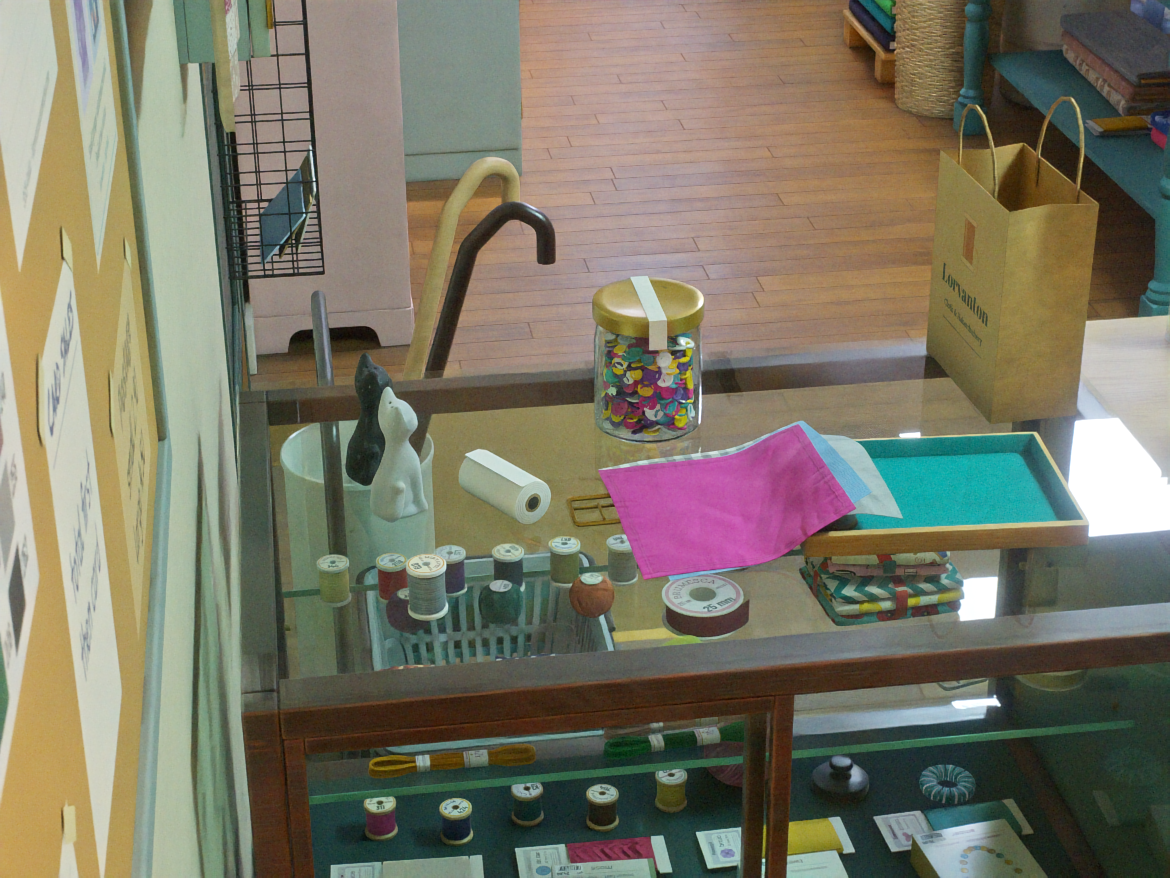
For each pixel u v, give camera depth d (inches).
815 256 188.91
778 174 207.41
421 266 187.45
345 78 162.39
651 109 225.07
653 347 75.94
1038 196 80.89
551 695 64.69
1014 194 82.67
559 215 198.13
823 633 67.05
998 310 77.24
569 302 180.27
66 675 29.97
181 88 90.25
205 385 91.63
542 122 221.58
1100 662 67.17
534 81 233.76
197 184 98.90
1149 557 78.10
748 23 252.83
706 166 209.55
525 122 221.61
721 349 171.72
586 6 259.68
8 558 24.99
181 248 80.33
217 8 53.65
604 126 220.34
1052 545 71.08
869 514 72.82
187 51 89.75
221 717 84.43
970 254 79.34
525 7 259.45
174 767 57.12
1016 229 75.82
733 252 189.87
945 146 214.18
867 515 72.76
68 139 35.80
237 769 95.52
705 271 186.06
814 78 234.03
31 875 25.20
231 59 57.14
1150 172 184.38
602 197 202.20
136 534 43.20
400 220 168.13
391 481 72.30
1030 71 209.76
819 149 213.68
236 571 111.41
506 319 177.23
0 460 24.92
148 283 50.05
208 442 90.48
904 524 72.19
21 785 24.89
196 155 100.24
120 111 47.76
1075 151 212.55
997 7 217.82
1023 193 82.30
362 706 63.86
